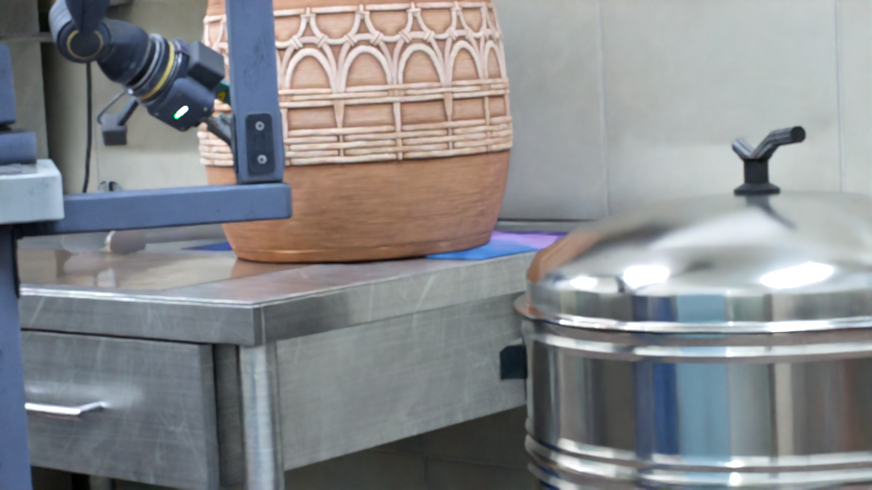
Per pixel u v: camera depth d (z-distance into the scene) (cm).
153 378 177.5
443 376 200.2
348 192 192.8
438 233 197.4
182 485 176.5
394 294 181.4
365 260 196.1
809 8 197.0
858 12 193.4
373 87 191.5
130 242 219.4
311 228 194.8
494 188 202.5
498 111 201.9
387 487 243.5
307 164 192.7
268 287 177.7
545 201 222.0
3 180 120.4
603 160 216.0
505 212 226.1
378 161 192.4
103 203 133.1
